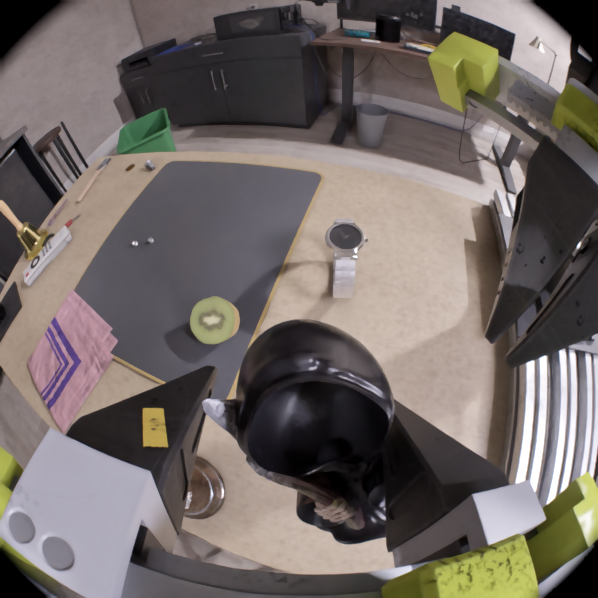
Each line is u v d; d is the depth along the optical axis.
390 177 0.459
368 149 1.673
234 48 1.288
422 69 1.503
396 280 0.364
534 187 0.055
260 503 0.254
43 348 0.349
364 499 0.099
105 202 0.504
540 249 0.058
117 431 0.052
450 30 0.946
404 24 1.019
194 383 0.086
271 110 1.708
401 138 1.740
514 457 0.218
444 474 0.059
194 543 0.762
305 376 0.069
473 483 0.055
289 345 0.075
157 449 0.052
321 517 0.100
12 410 0.999
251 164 0.494
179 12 1.374
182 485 0.064
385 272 0.370
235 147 1.782
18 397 1.039
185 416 0.067
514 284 0.066
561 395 0.229
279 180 0.464
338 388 0.102
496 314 0.071
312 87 1.610
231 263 0.390
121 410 0.060
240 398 0.081
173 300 0.370
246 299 0.362
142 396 0.070
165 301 0.371
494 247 0.380
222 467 0.274
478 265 0.366
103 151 1.997
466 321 0.330
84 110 1.572
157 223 0.444
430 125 1.849
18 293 0.416
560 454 0.196
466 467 0.062
